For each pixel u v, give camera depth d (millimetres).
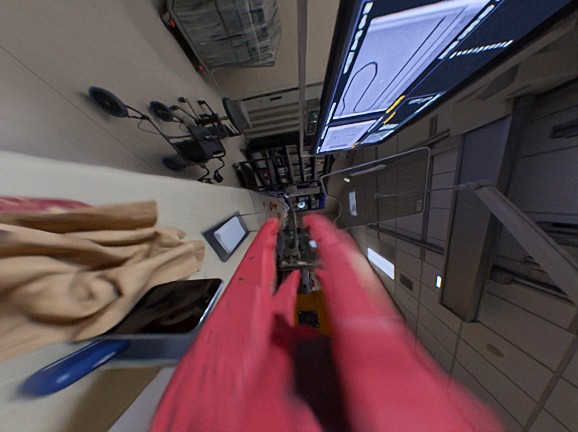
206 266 325
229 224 427
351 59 476
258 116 2738
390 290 3144
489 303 1350
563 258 564
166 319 136
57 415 122
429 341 2238
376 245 3404
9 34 538
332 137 1091
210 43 1517
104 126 767
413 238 2153
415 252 2180
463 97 766
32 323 117
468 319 1313
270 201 1128
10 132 504
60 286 105
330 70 512
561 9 405
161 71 1215
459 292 1349
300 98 653
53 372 110
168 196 263
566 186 852
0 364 104
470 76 625
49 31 637
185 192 303
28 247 93
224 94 2364
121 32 947
